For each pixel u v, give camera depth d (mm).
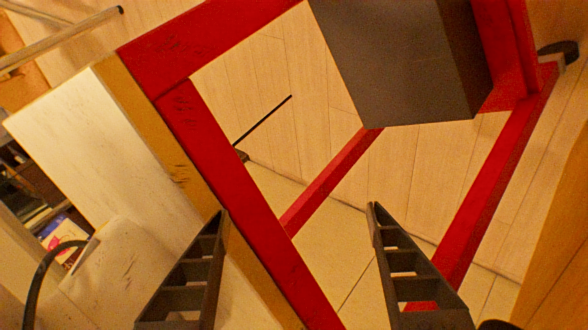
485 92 633
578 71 766
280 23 1155
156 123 208
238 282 257
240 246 243
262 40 1244
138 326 153
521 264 1166
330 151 1381
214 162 233
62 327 291
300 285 279
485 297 1187
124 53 197
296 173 1600
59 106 256
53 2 1985
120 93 195
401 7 563
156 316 167
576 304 225
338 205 1505
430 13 543
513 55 609
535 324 324
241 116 1586
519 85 631
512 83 636
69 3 1886
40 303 317
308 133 1393
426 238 1356
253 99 1466
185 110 220
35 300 278
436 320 146
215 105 1655
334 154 1378
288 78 1280
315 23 1078
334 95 1202
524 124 585
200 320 154
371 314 1188
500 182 520
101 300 303
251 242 251
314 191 711
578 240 299
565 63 713
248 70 1379
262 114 1490
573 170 541
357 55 660
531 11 752
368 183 1363
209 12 229
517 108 627
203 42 226
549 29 752
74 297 307
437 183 1169
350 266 1312
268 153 1635
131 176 256
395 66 629
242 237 244
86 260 327
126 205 314
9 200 3836
